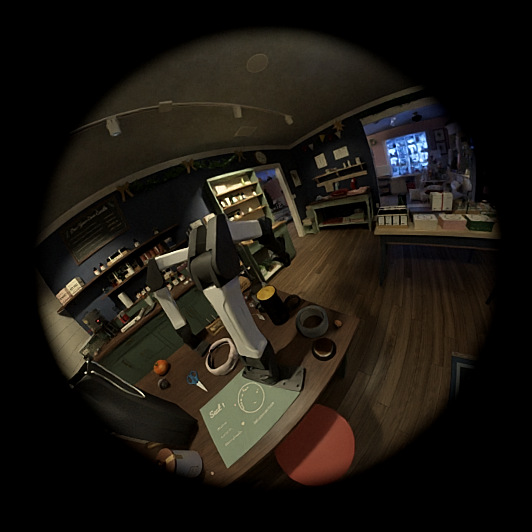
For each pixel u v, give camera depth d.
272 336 0.447
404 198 0.972
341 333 0.348
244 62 0.462
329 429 0.242
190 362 0.442
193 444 0.154
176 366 0.435
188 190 1.771
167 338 1.287
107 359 0.751
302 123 1.907
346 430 0.217
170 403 0.248
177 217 1.728
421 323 0.705
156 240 1.568
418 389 0.373
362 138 1.842
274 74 0.659
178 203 1.707
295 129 2.115
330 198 2.780
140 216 1.379
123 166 0.918
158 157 1.226
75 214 0.741
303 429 0.272
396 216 0.825
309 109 1.441
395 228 0.875
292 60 0.501
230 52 0.339
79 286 0.783
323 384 0.246
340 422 0.249
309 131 2.367
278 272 2.554
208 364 0.387
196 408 0.259
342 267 1.892
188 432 0.179
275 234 2.348
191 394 0.307
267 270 2.550
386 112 1.186
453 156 1.451
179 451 0.109
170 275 1.570
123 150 0.728
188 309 1.463
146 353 1.089
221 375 0.359
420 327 0.688
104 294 1.094
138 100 0.389
